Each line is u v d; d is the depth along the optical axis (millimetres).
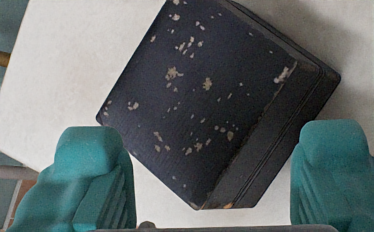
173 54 248
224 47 238
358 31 258
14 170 1265
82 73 318
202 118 240
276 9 275
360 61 256
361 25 257
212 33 241
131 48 306
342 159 179
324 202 164
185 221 286
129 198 191
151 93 251
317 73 242
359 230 156
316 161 180
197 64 243
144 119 251
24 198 175
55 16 329
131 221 193
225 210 278
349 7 260
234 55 236
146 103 251
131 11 308
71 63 322
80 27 321
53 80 326
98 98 312
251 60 233
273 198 268
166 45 250
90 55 317
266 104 231
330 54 262
